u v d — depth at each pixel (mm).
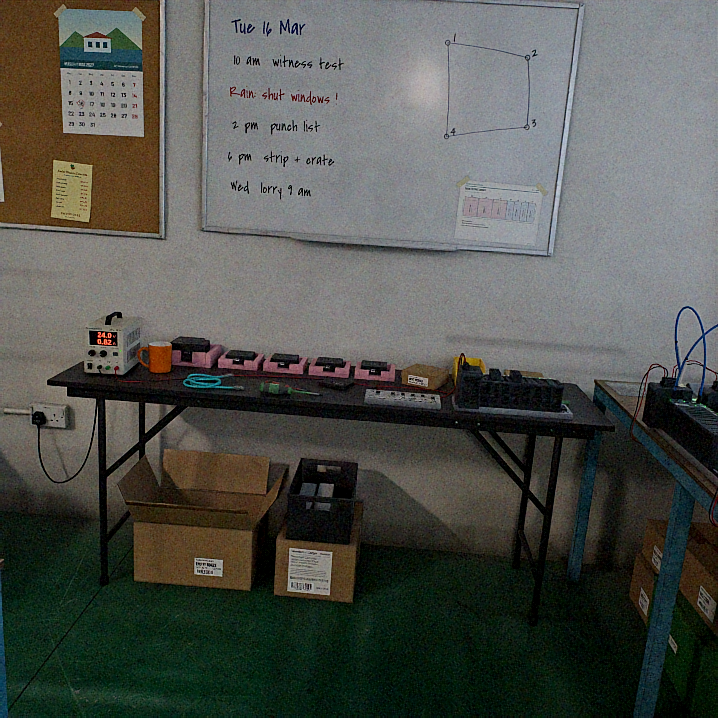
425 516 2887
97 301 2764
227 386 2352
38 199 2676
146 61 2540
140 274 2730
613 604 2609
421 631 2368
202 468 2782
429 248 2573
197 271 2714
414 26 2461
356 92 2522
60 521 2940
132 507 2409
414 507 2881
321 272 2687
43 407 2834
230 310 2741
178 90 2568
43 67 2566
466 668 2198
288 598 2505
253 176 2609
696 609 2179
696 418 1801
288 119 2556
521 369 2725
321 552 2465
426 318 2702
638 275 2619
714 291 2616
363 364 2591
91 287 2753
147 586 2519
